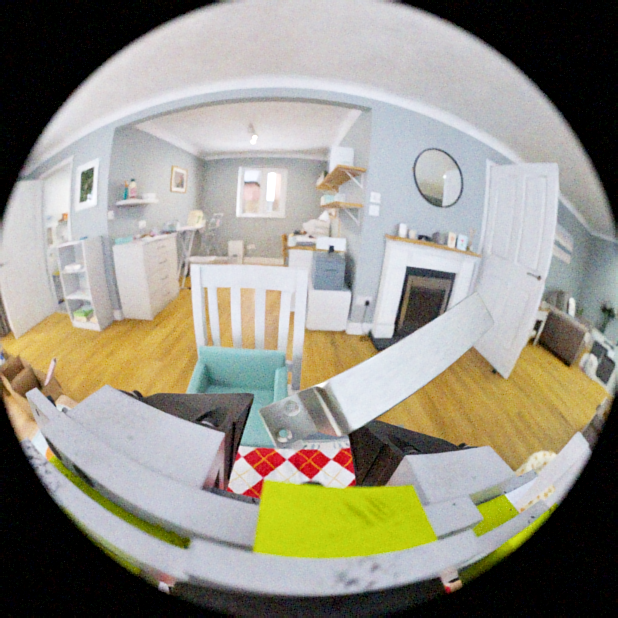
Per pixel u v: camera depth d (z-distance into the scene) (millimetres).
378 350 2003
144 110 1205
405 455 55
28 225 1137
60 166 1163
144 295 2031
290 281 756
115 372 1314
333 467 302
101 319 1781
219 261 4750
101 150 1276
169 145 2403
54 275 1988
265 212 4599
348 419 87
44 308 1675
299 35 669
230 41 662
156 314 2270
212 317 798
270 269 746
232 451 69
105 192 1491
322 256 2087
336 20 500
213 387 713
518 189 1297
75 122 830
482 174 1650
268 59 947
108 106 923
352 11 401
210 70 980
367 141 1640
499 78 515
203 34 520
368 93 1345
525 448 824
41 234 1437
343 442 1107
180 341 1867
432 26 354
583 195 1103
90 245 1501
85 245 1425
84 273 1758
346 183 2482
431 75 857
